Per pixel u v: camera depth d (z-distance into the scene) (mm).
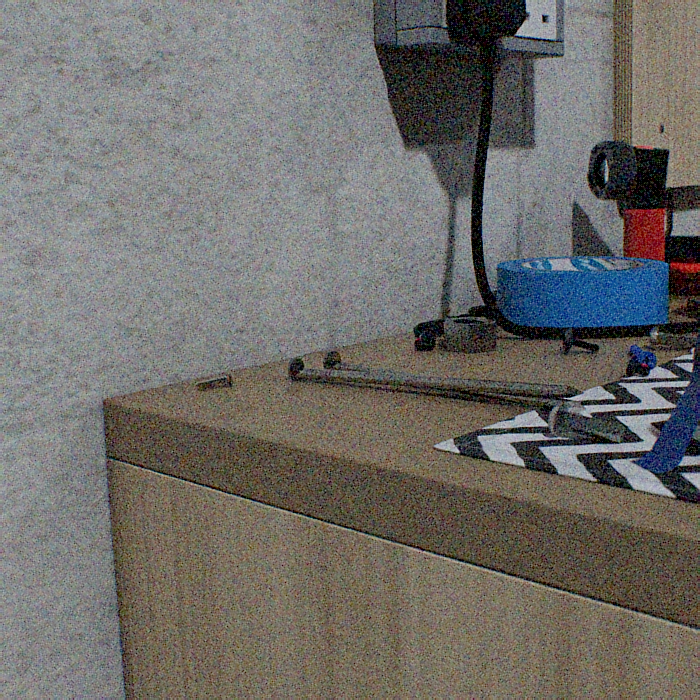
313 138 610
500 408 476
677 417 382
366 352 620
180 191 543
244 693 476
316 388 528
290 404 495
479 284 641
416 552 391
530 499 352
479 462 394
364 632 416
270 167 587
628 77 841
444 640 388
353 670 424
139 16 514
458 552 377
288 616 446
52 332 496
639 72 845
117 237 518
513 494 357
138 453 503
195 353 561
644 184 768
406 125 669
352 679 425
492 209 745
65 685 521
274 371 573
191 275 554
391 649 407
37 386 493
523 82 758
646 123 862
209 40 547
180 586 497
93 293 511
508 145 752
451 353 609
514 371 555
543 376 540
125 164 517
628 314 657
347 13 619
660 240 779
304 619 440
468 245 729
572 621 348
